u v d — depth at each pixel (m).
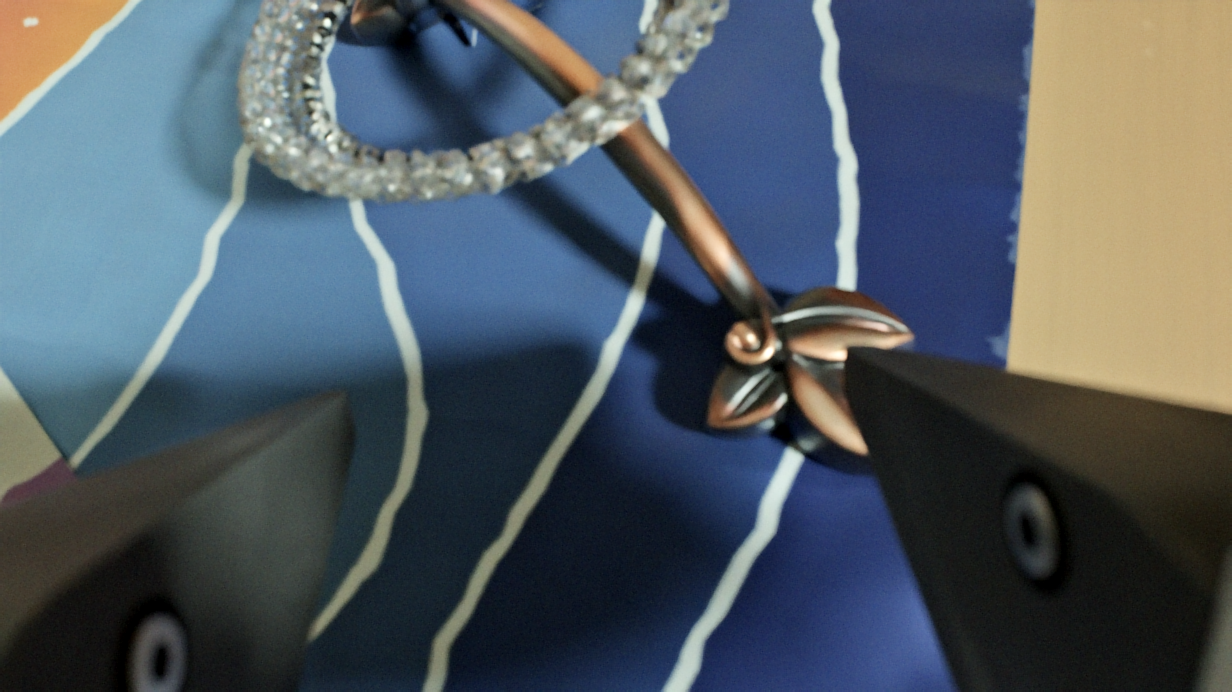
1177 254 0.135
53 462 0.137
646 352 0.136
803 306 0.125
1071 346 0.131
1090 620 0.051
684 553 0.123
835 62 0.155
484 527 0.128
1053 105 0.148
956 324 0.133
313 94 0.140
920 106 0.150
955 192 0.142
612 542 0.125
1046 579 0.056
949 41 0.155
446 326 0.141
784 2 0.162
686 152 0.151
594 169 0.151
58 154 0.163
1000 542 0.063
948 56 0.153
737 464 0.127
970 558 0.068
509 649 0.120
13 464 0.138
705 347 0.136
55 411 0.142
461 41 0.165
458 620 0.123
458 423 0.134
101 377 0.143
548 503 0.128
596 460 0.130
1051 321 0.133
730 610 0.120
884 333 0.125
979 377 0.078
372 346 0.141
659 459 0.128
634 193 0.148
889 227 0.141
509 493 0.129
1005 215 0.140
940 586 0.076
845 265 0.139
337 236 0.150
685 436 0.129
